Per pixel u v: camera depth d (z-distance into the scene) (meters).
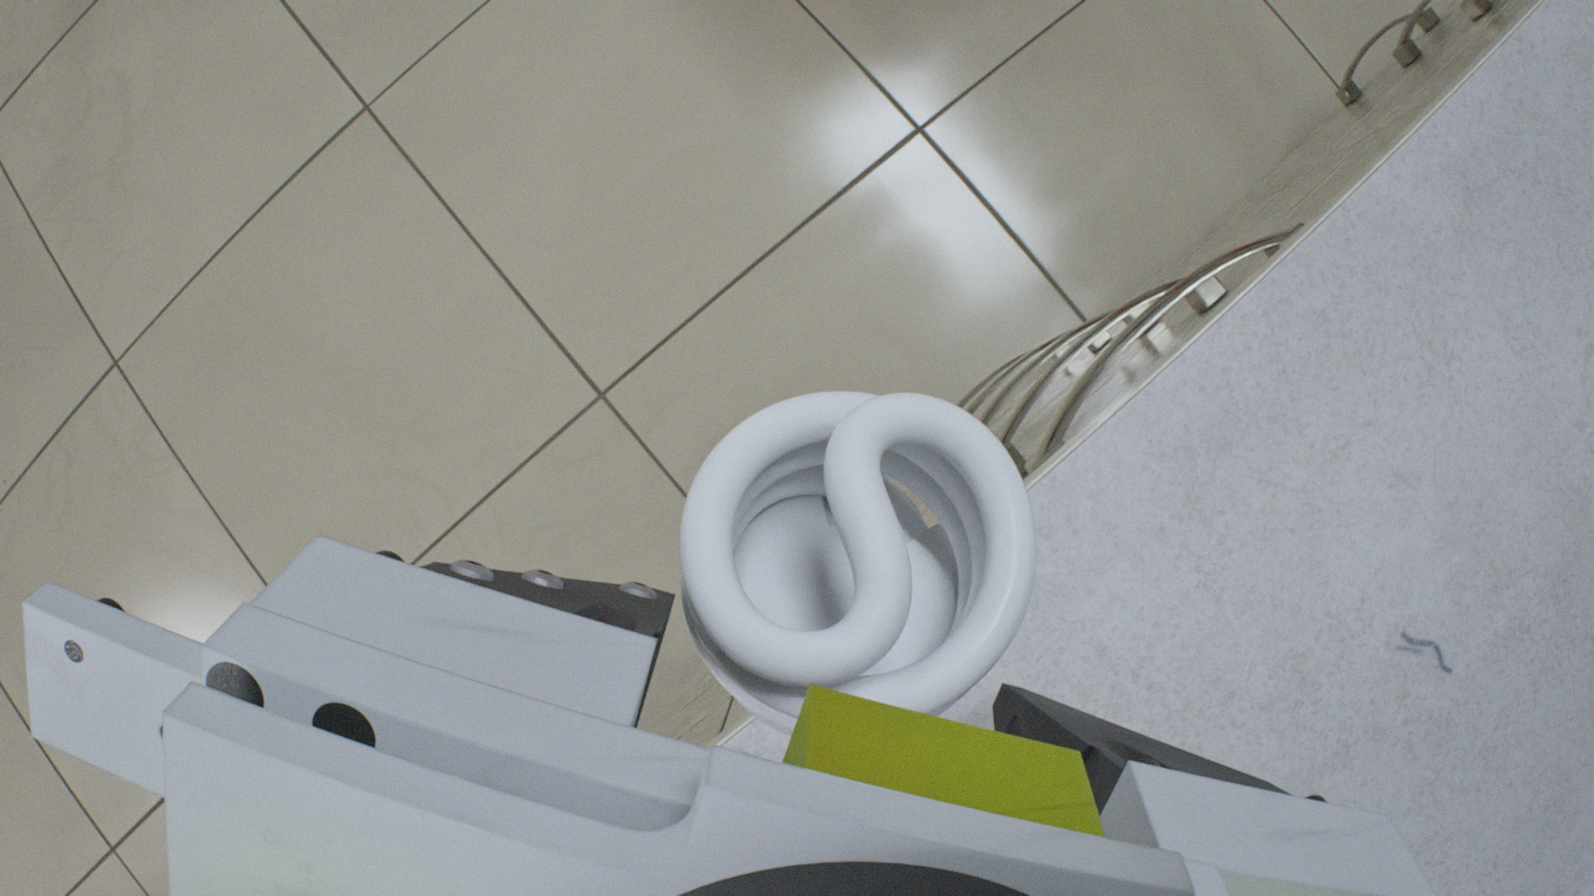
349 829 0.095
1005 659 0.429
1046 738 0.168
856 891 0.089
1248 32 1.237
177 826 0.098
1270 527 0.423
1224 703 0.424
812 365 1.269
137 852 1.322
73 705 0.118
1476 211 0.415
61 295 1.317
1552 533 0.415
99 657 0.116
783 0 1.265
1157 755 0.155
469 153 1.285
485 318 1.287
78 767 1.325
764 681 0.173
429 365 1.291
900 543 0.167
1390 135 0.647
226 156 1.301
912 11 1.258
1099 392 0.708
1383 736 0.421
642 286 1.277
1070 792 0.103
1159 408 0.424
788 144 1.267
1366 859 0.124
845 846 0.092
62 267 1.316
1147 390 0.424
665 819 0.105
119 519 1.315
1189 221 1.245
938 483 0.192
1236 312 0.422
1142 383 0.425
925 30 1.257
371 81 1.290
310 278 1.297
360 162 1.293
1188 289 0.503
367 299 1.294
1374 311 0.419
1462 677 0.418
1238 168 1.241
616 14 1.275
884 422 0.176
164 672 0.115
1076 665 0.427
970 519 0.188
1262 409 0.422
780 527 0.205
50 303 1.318
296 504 1.301
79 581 1.320
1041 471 0.431
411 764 0.099
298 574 0.122
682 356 1.276
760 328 1.271
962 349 1.261
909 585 0.166
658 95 1.274
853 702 0.109
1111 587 0.426
